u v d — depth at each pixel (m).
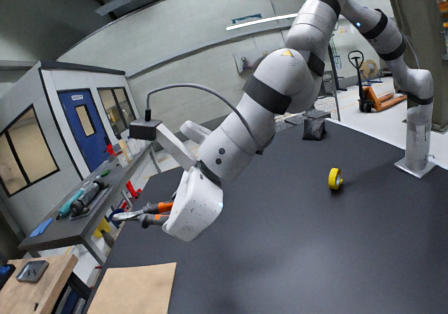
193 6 4.342
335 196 0.556
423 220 0.317
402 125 2.200
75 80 2.408
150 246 0.604
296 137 1.103
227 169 0.272
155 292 0.410
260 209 0.635
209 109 5.279
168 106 5.092
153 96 4.948
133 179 3.618
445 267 0.188
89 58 4.292
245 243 0.514
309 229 0.480
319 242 0.427
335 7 0.246
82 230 0.666
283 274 0.382
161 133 0.272
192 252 0.535
